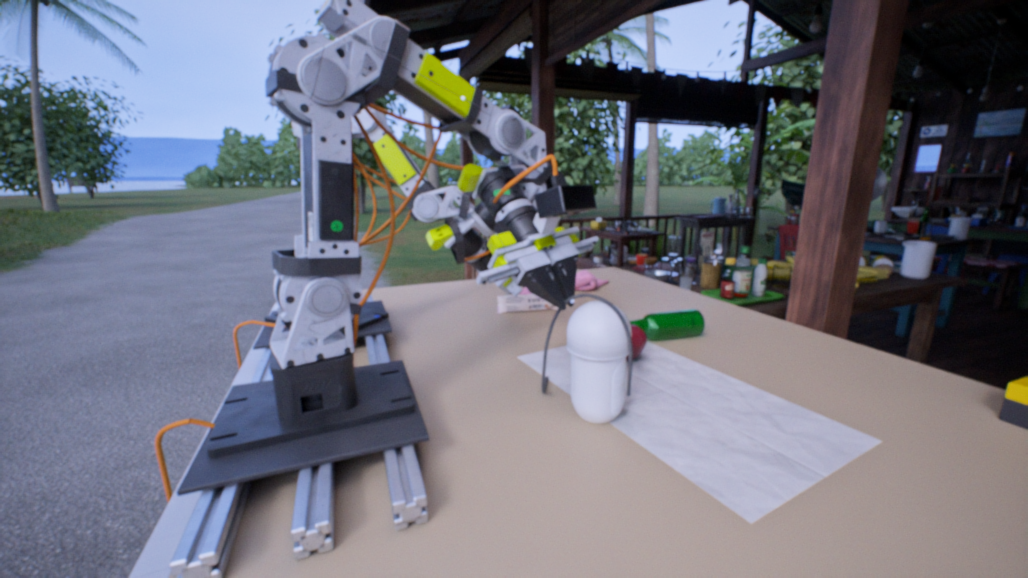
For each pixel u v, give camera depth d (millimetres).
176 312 4045
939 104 6037
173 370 2807
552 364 751
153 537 392
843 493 441
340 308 490
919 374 711
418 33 3145
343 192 473
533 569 356
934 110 6094
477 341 860
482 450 512
